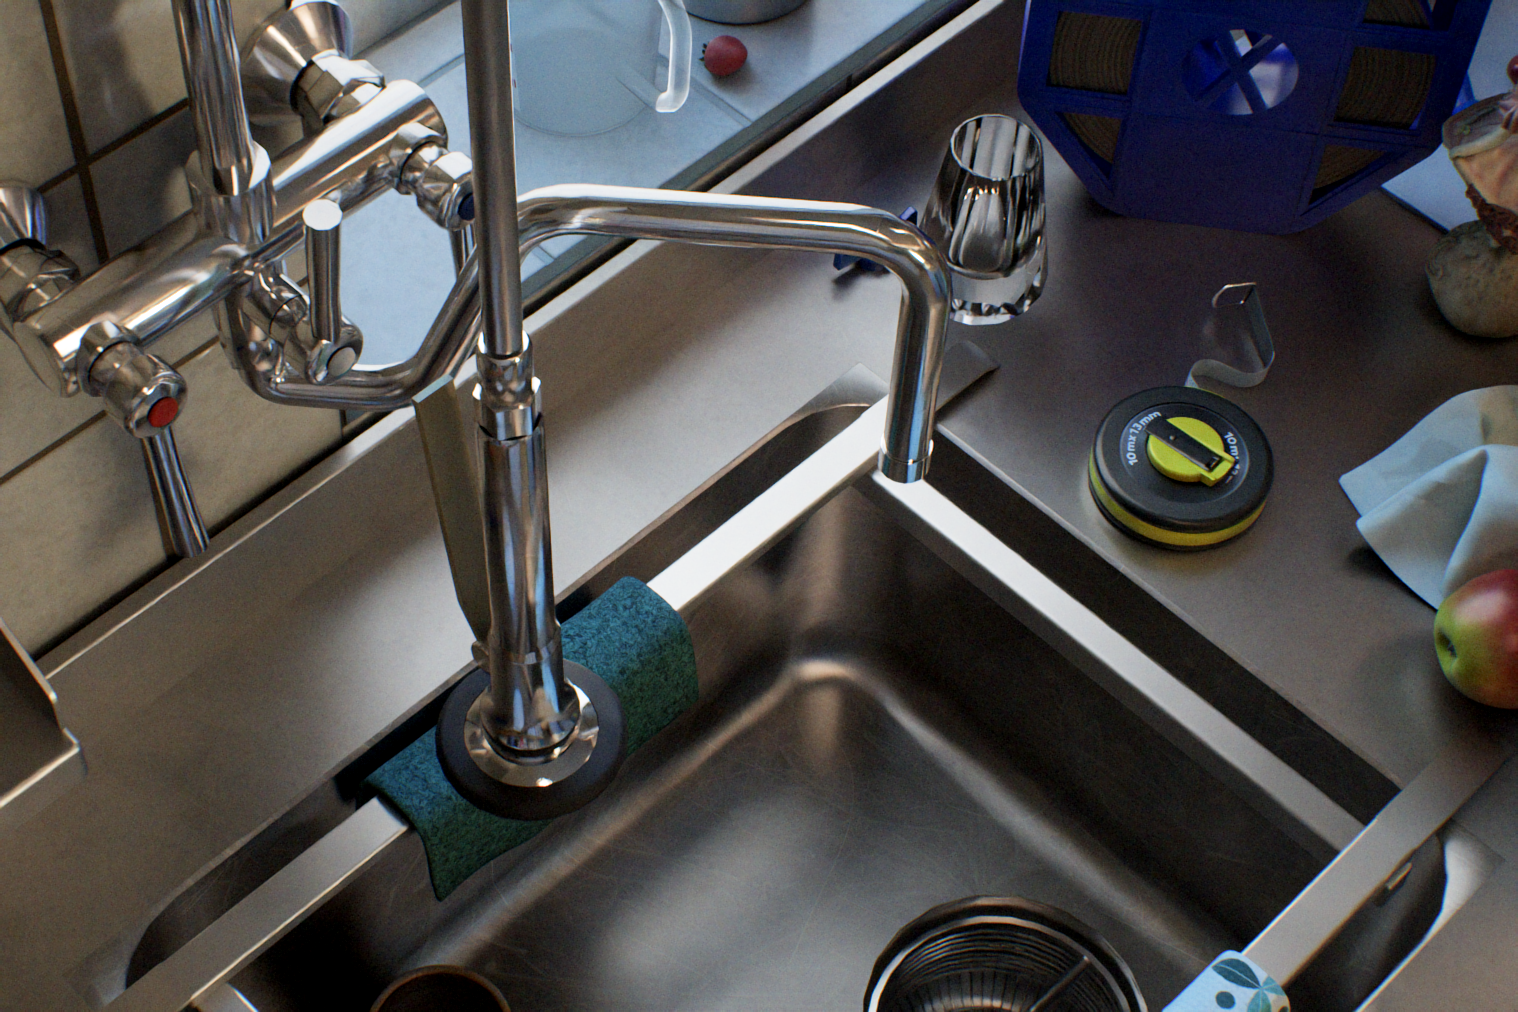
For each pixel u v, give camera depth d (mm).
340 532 1388
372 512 1399
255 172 1060
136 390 1023
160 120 1120
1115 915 1551
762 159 1493
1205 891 1523
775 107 1512
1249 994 1247
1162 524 1409
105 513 1257
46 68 1050
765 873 1563
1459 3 1413
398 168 1108
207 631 1351
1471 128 1445
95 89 1078
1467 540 1383
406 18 1543
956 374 1484
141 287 1052
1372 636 1393
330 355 1082
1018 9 1597
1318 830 1321
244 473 1322
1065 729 1541
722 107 1512
